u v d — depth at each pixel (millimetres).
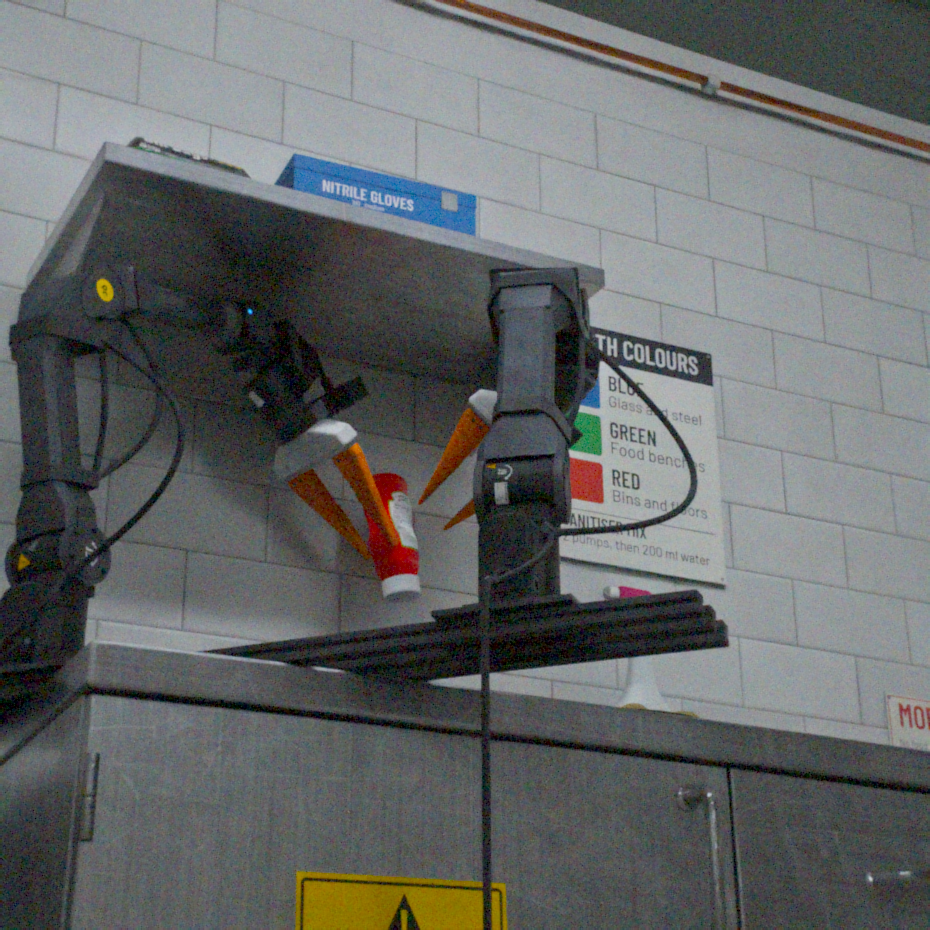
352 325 2263
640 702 2151
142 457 2176
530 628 1509
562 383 2084
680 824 1725
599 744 1703
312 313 2233
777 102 2875
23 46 2303
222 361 2274
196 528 2176
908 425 2799
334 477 2290
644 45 2825
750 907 1728
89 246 2078
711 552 2519
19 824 1634
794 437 2681
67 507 1753
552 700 1693
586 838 1671
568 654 1583
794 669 2526
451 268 2129
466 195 2141
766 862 1755
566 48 2745
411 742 1622
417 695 1628
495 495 1594
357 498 2131
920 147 2999
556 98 2699
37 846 1562
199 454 2213
